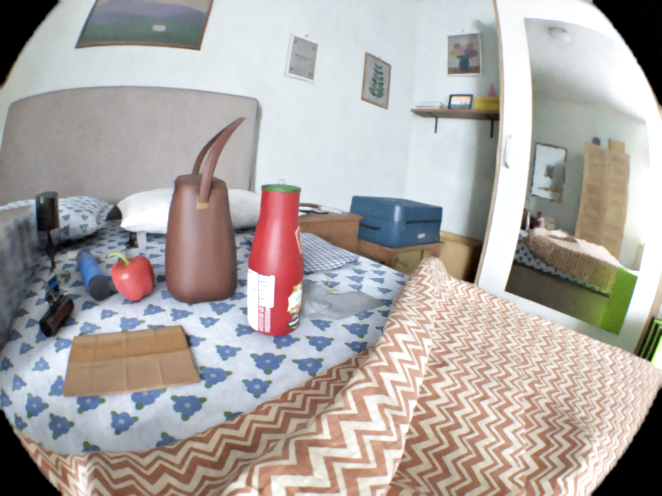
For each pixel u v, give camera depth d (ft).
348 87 5.728
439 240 6.122
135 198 2.710
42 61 1.698
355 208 5.379
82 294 1.267
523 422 0.710
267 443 0.650
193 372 0.929
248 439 0.668
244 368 1.033
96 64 2.532
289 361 1.122
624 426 0.412
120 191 3.289
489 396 0.878
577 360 1.037
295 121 5.177
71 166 2.657
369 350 1.215
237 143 4.290
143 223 2.279
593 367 0.944
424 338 1.032
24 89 1.648
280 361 1.114
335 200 6.391
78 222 1.863
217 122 3.948
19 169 1.986
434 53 6.427
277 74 4.613
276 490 0.362
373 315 1.600
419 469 0.586
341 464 0.449
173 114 3.459
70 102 2.316
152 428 0.634
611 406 0.606
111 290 1.407
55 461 0.257
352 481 0.415
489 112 5.129
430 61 6.590
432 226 5.519
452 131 6.556
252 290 1.253
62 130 2.371
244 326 1.337
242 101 4.119
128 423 0.614
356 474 0.435
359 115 6.159
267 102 4.686
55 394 0.555
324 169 5.957
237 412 0.801
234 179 4.445
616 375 0.802
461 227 6.743
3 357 0.486
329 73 5.309
